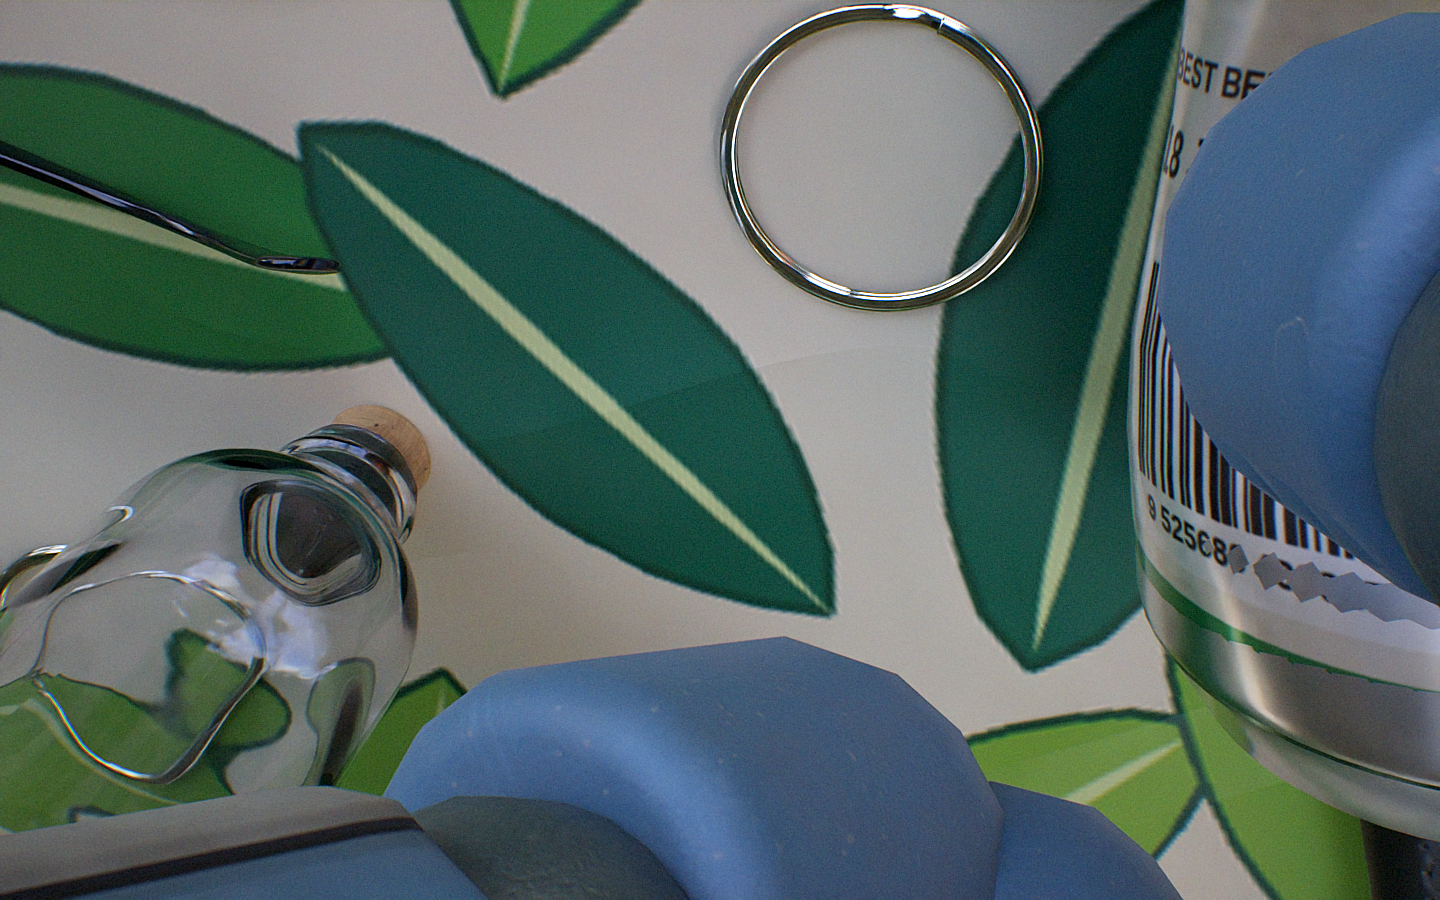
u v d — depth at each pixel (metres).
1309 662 0.158
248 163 0.222
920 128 0.201
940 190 0.204
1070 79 0.195
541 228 0.217
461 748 0.075
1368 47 0.073
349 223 0.223
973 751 0.241
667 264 0.216
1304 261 0.065
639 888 0.065
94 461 0.250
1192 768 0.235
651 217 0.214
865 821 0.074
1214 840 0.239
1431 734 0.155
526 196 0.216
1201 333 0.076
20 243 0.235
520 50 0.207
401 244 0.223
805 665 0.082
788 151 0.206
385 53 0.211
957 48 0.196
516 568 0.243
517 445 0.233
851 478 0.225
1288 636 0.159
